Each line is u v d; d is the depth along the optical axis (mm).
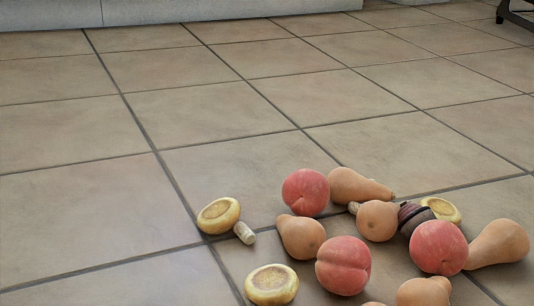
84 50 1800
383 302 832
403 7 2504
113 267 877
